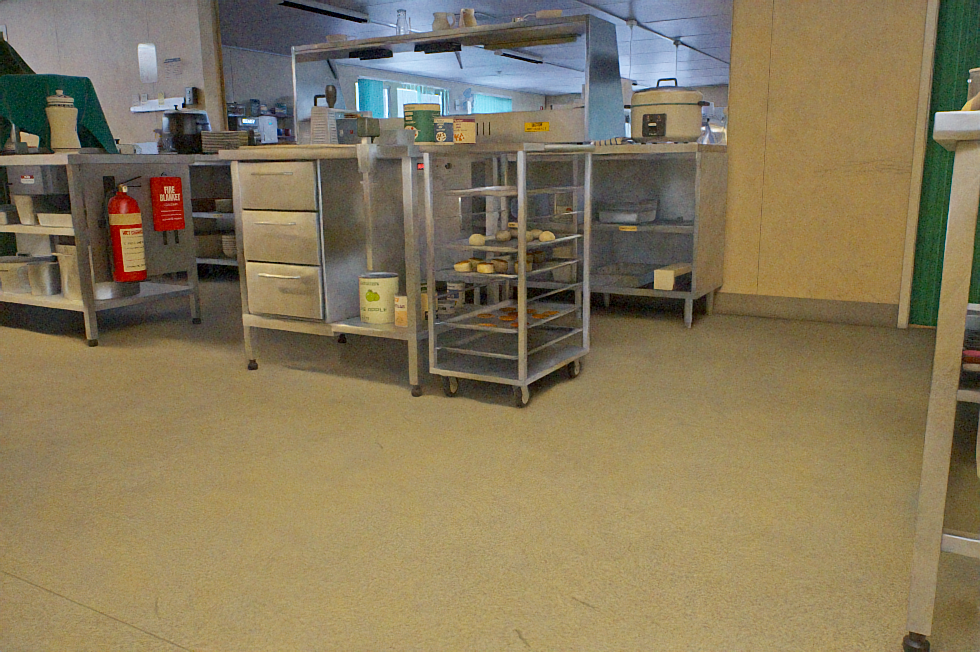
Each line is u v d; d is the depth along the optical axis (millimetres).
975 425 2529
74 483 2145
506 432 2514
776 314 4294
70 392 3021
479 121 4439
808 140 4061
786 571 1642
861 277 4055
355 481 2137
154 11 6232
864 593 1556
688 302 4028
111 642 1423
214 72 6168
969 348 2435
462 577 1633
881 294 4023
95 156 3691
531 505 1974
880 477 2123
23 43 7129
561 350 3096
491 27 4298
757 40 4094
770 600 1535
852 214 4022
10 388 3086
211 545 1784
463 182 4539
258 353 3619
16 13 7100
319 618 1491
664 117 3911
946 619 1465
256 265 3166
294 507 1978
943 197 3850
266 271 3145
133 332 4114
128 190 3868
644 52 11001
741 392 2920
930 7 3686
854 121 3941
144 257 3812
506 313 3060
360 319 3091
